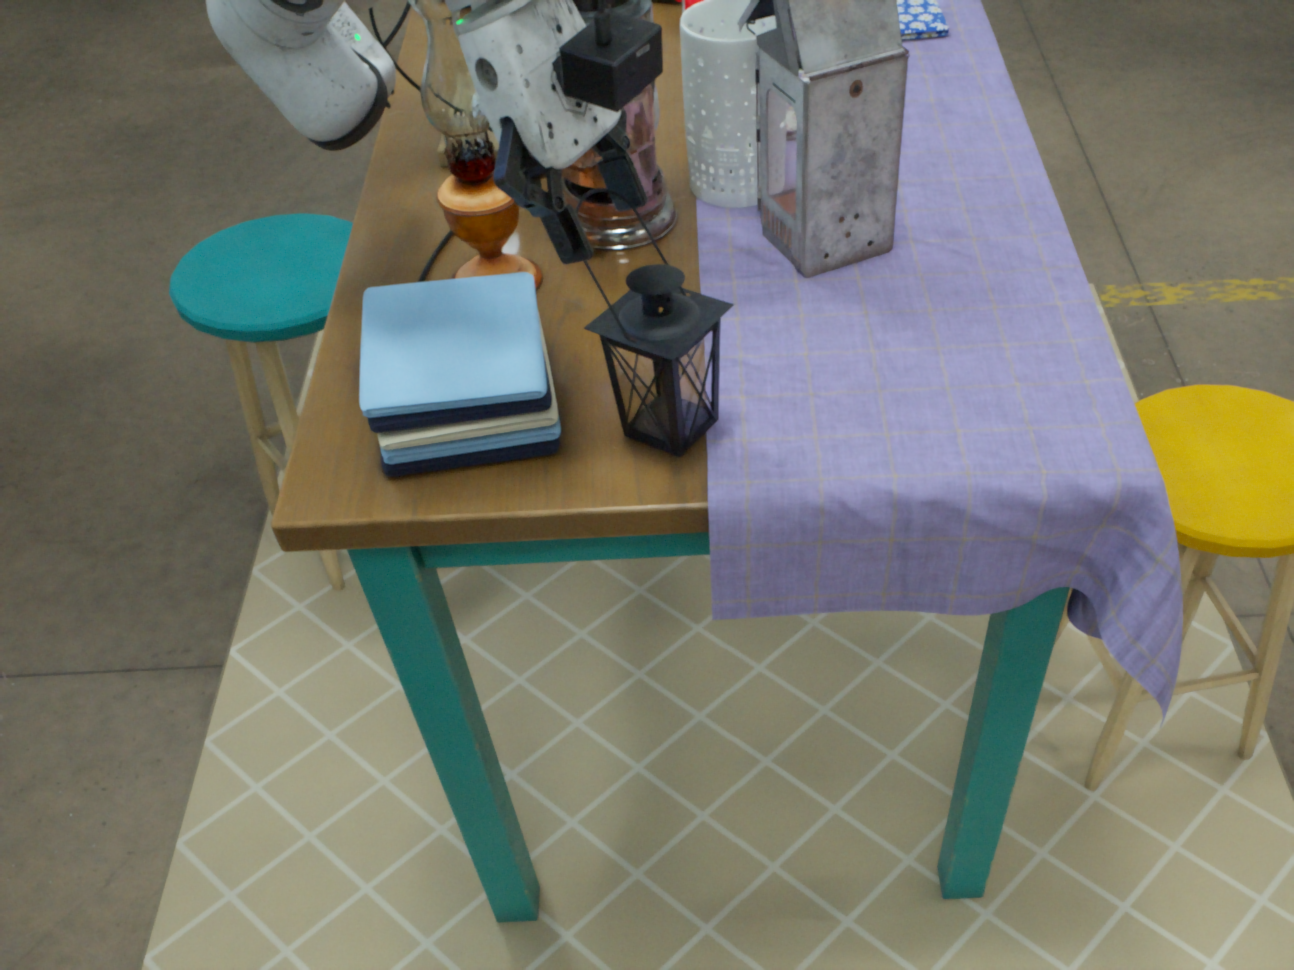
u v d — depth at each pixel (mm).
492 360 1004
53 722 1878
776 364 1110
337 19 1077
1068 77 3089
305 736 1846
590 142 870
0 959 1633
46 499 2191
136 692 1912
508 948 1623
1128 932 1620
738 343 1131
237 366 1873
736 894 1666
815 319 1151
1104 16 3297
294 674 1921
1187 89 3039
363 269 1219
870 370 1102
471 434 1004
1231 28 3239
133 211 2782
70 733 1864
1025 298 1166
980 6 1555
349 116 1027
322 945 1631
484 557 1110
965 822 1492
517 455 1031
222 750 1833
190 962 1619
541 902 1664
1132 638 1073
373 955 1620
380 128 1394
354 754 1823
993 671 1259
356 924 1649
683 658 1926
